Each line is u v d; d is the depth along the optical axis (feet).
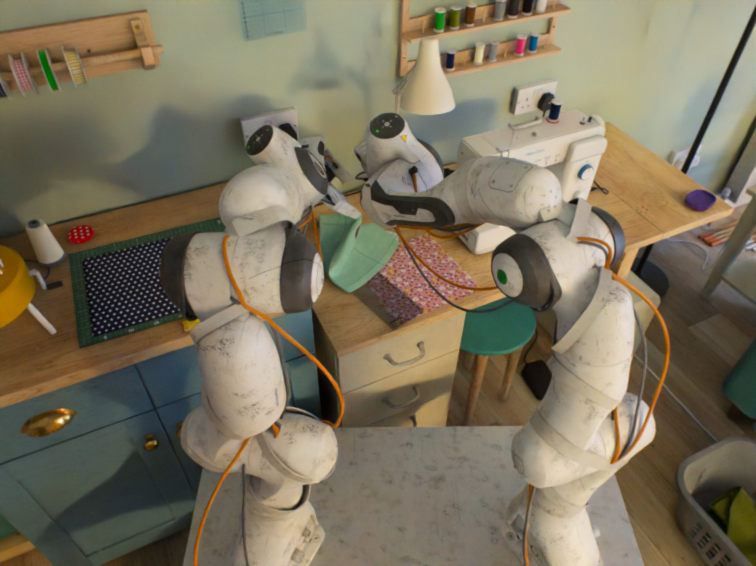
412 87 3.959
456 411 6.901
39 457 4.107
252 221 2.587
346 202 4.405
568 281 2.751
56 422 3.863
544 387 7.018
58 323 3.966
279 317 4.246
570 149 4.907
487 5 5.134
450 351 5.272
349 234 4.821
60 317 4.004
